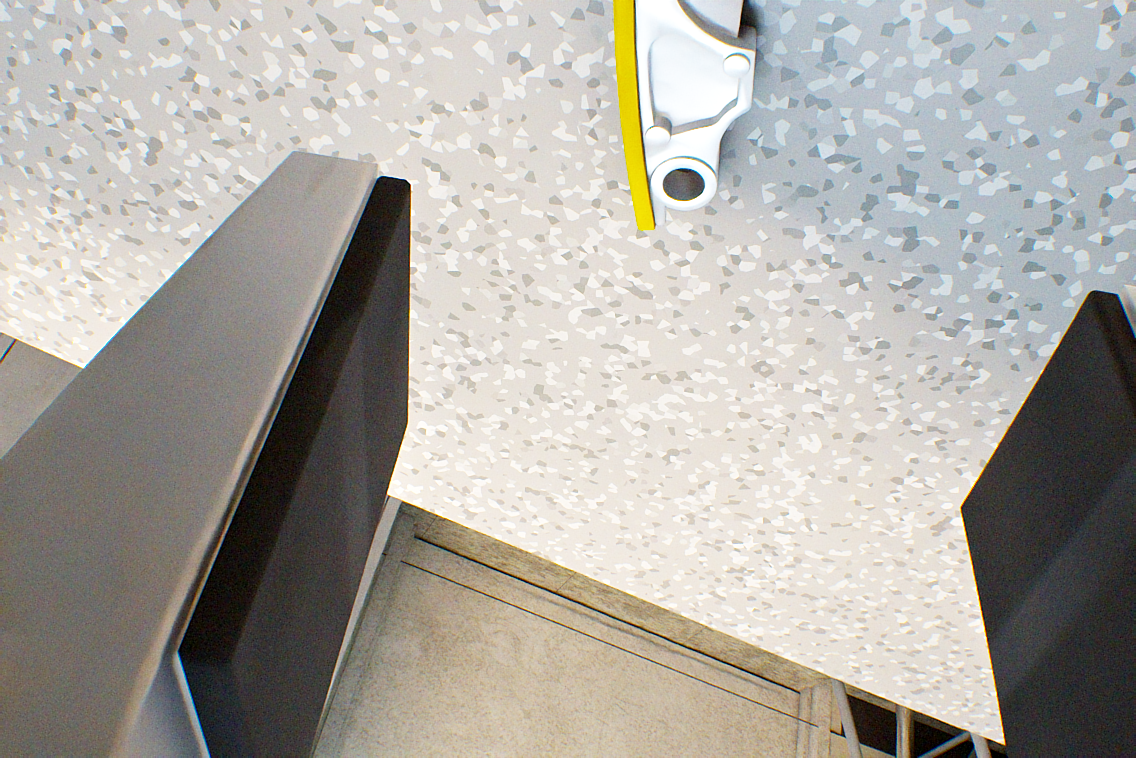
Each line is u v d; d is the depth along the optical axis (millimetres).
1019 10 146
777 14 154
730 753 2139
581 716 2047
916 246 181
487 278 208
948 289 187
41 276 235
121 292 234
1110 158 160
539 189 188
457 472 262
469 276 208
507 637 2074
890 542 248
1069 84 152
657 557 274
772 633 292
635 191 172
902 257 183
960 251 180
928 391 207
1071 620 57
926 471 226
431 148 186
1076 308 184
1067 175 164
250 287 51
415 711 1915
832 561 259
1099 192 165
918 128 164
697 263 194
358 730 1853
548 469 253
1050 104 156
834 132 167
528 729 1987
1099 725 52
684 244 191
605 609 2195
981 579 70
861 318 196
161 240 218
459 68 172
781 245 187
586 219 191
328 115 185
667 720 2121
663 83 160
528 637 2093
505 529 278
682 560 273
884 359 203
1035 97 155
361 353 54
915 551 249
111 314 241
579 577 2116
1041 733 58
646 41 152
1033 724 59
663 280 199
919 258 183
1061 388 63
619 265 198
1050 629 60
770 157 173
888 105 162
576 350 219
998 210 172
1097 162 161
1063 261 177
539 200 190
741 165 175
